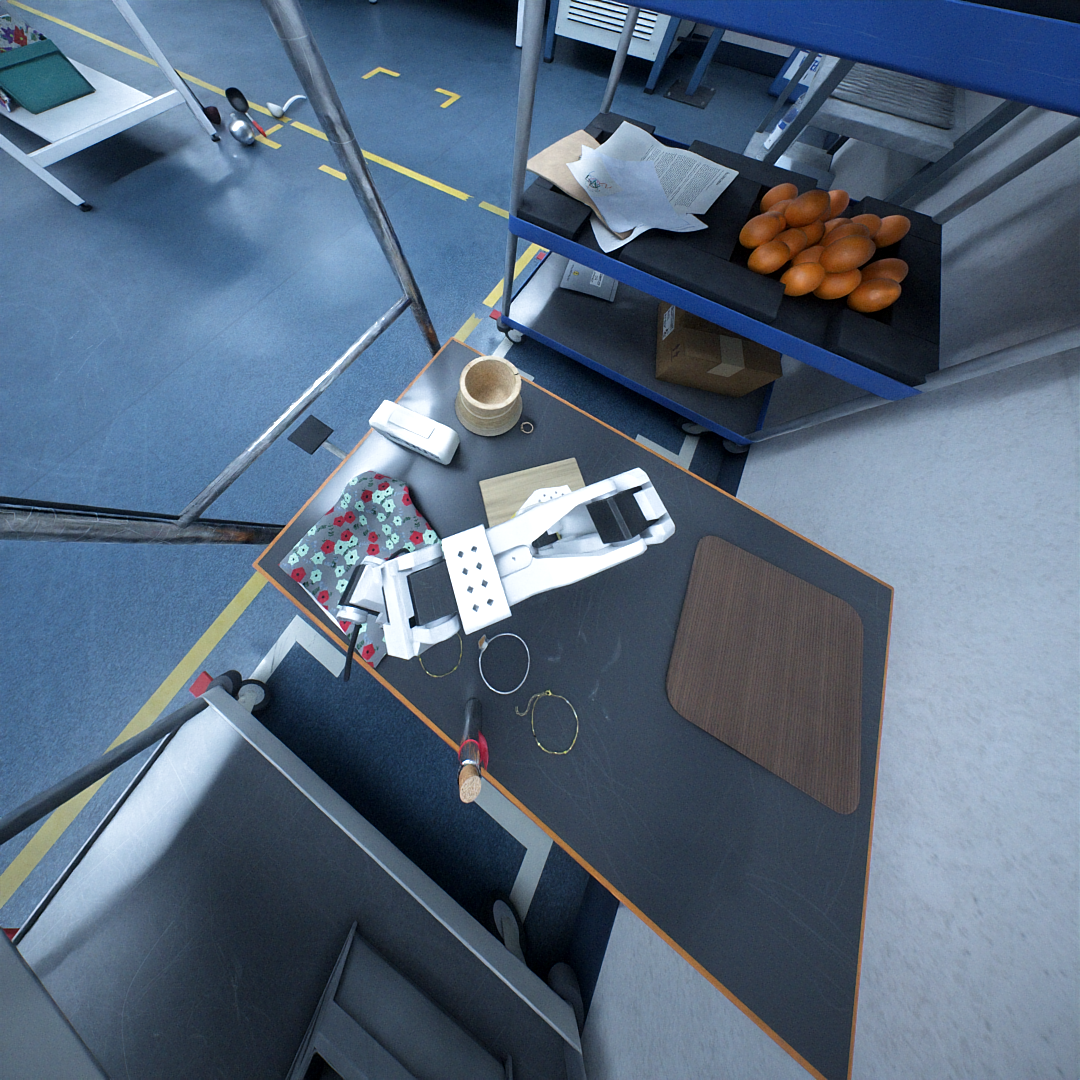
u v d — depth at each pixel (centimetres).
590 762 33.2
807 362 55.0
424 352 113.1
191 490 91.5
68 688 72.6
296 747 69.3
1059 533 34.3
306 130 170.9
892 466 53.2
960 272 61.1
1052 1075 22.1
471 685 35.6
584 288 99.9
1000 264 55.2
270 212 142.6
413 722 71.5
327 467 95.2
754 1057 33.7
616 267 60.5
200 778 53.6
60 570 82.4
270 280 125.7
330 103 26.3
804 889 29.9
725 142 175.5
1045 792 27.6
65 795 37.7
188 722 56.5
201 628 77.9
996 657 33.6
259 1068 42.3
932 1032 26.4
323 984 45.2
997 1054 23.9
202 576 82.5
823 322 55.8
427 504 43.7
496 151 166.8
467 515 43.2
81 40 210.0
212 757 54.7
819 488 63.4
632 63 214.1
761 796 32.4
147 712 71.1
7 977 26.4
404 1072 37.2
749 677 36.1
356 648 35.8
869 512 52.6
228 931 47.0
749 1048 34.3
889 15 26.6
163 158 157.7
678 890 29.7
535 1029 44.0
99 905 47.7
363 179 31.6
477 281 128.0
